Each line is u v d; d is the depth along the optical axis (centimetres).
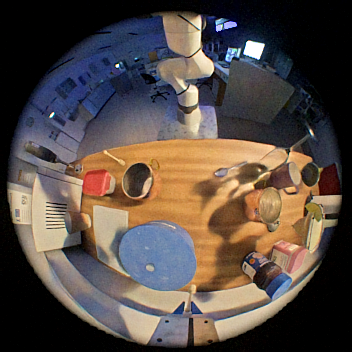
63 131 133.8
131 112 184.5
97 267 20.8
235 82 68.7
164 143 32.5
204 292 16.7
